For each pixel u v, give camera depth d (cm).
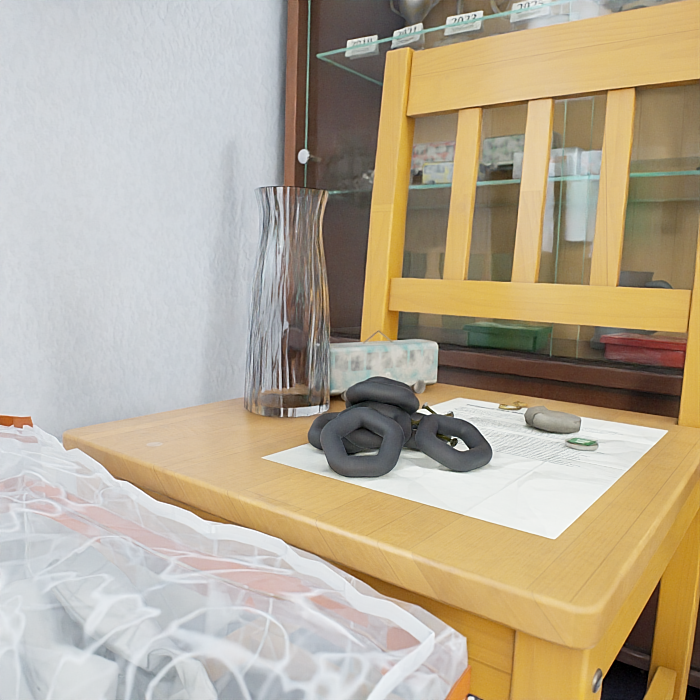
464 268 72.7
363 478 40.5
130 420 53.7
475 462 42.0
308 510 34.9
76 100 80.2
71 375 83.9
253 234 107.8
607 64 62.8
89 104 81.7
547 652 27.2
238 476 40.2
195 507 39.5
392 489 38.6
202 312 100.7
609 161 63.0
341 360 62.9
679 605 59.7
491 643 29.8
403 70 76.7
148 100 88.7
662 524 35.4
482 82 71.2
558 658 27.0
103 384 87.9
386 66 78.3
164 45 89.7
